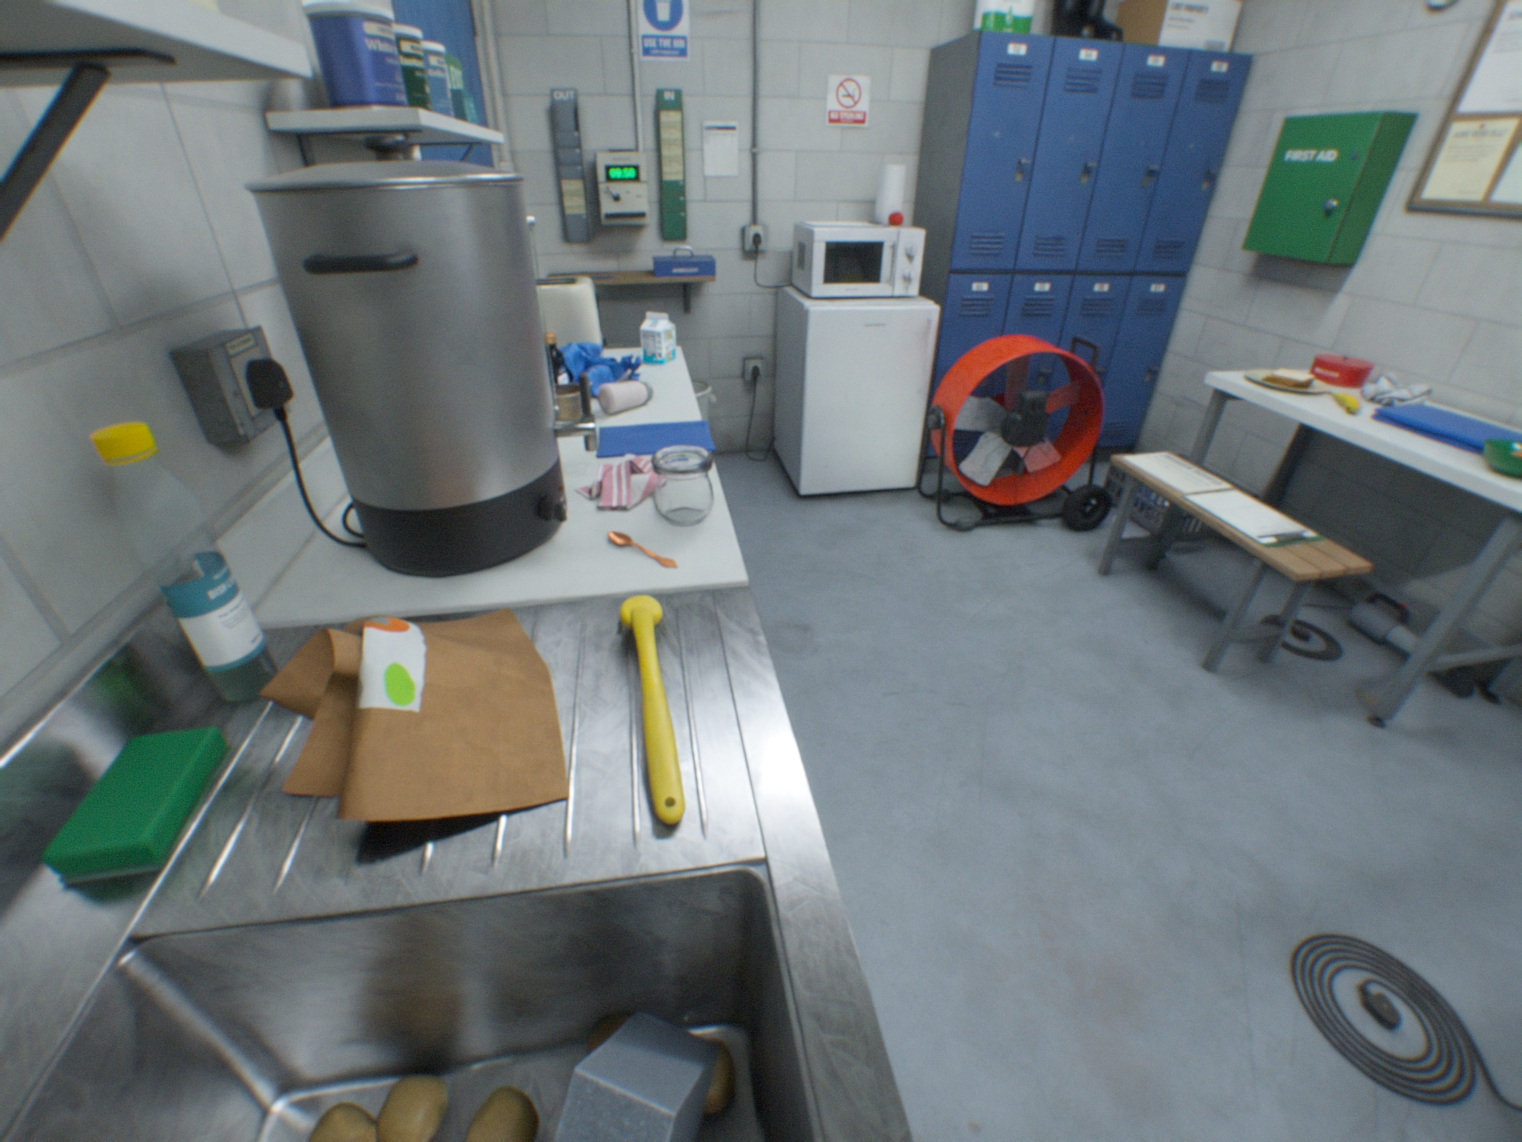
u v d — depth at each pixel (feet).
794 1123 1.143
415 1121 1.425
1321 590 7.391
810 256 8.091
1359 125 6.205
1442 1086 3.212
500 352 2.120
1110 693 5.924
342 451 2.167
